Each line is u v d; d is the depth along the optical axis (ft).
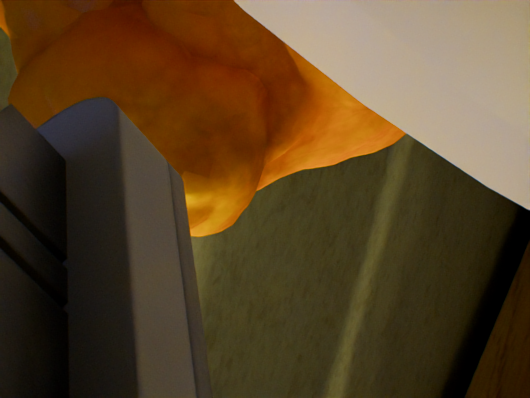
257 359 2.119
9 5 0.542
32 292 0.252
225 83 0.507
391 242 2.621
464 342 3.559
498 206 3.432
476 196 3.171
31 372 0.234
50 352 0.244
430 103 0.395
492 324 3.845
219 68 0.510
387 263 2.640
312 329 2.330
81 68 0.507
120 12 0.519
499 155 0.405
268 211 1.969
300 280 2.193
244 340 2.040
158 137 0.504
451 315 3.314
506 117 0.376
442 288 3.137
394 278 2.721
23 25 0.538
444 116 0.399
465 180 3.023
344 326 2.501
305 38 0.404
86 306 0.257
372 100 0.419
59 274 0.266
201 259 1.797
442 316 3.226
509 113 0.373
